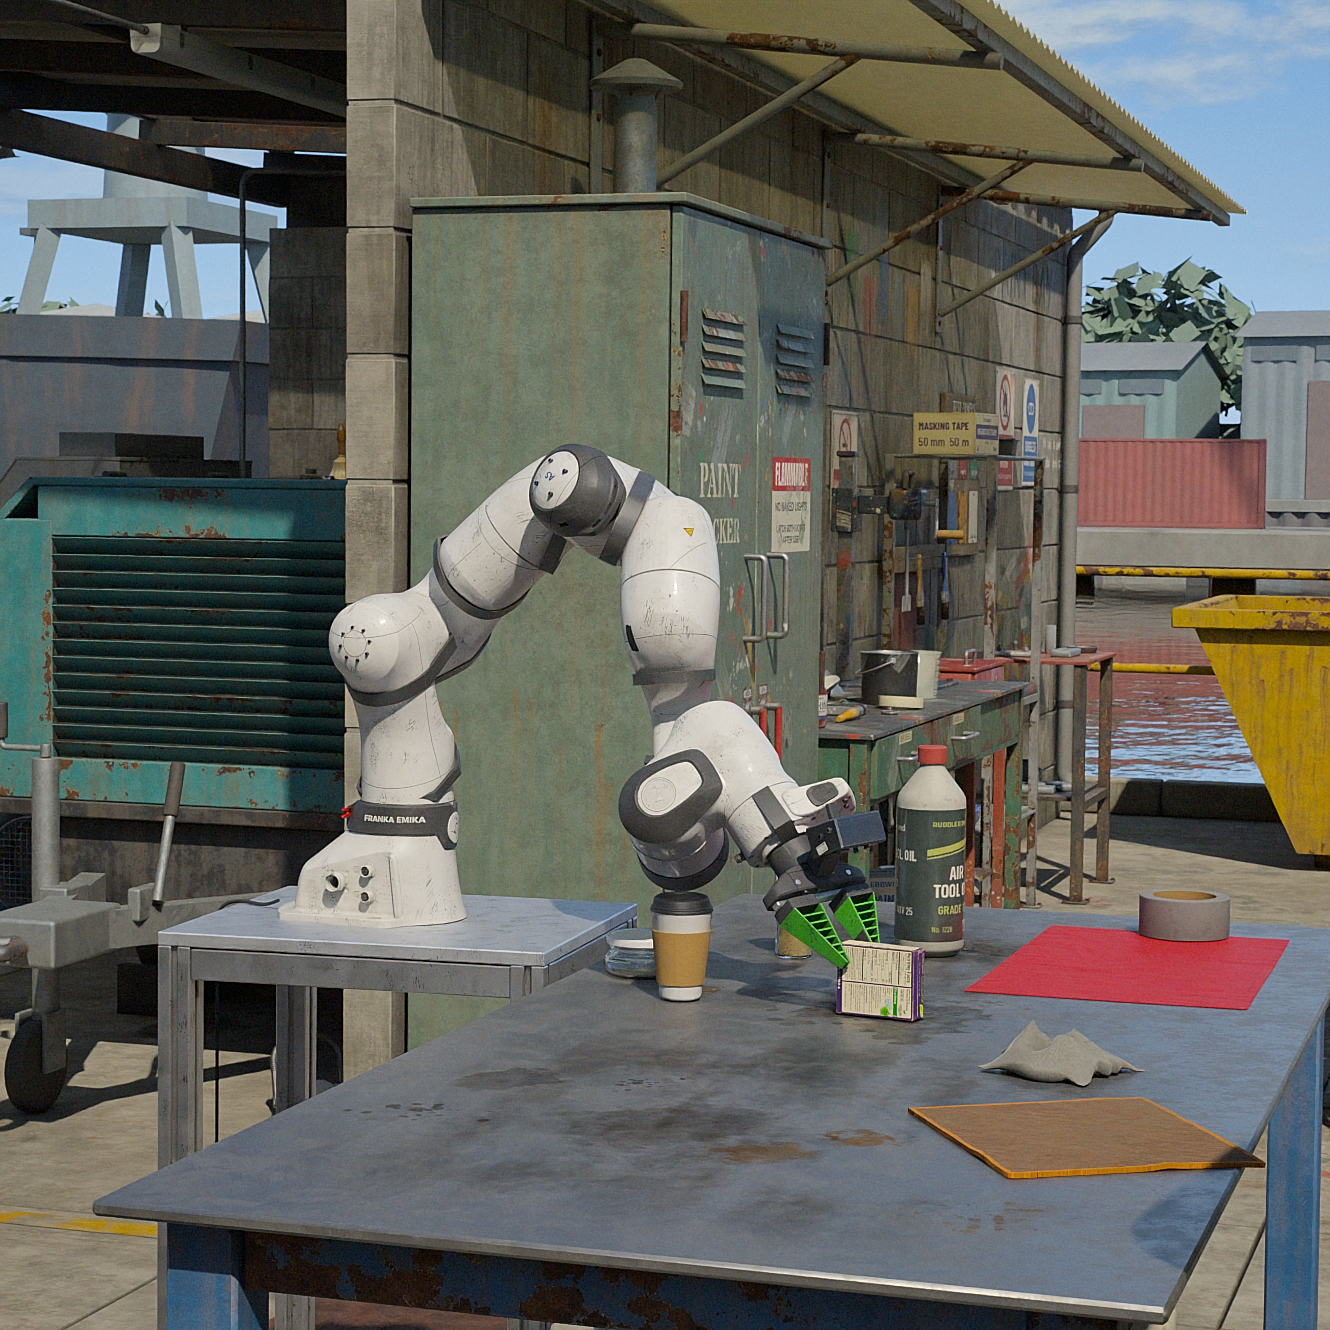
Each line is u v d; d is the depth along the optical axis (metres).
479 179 5.544
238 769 6.467
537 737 5.152
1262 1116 2.427
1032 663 9.340
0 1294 4.825
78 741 6.648
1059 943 3.327
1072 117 6.956
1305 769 10.315
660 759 2.952
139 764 6.545
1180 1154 2.265
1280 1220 3.421
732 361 5.328
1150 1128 2.355
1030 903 9.389
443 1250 2.017
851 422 8.375
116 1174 5.657
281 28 7.751
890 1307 1.965
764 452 5.554
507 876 5.186
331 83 8.729
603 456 3.108
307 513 6.377
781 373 5.632
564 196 5.063
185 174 11.963
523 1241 1.998
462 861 5.212
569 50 6.017
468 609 3.268
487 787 5.188
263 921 3.307
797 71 7.135
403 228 5.202
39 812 6.178
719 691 5.314
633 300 5.046
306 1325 3.598
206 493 6.453
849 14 5.994
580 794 5.132
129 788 6.557
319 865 3.322
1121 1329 1.932
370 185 5.170
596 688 5.111
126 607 6.529
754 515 5.501
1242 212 9.659
